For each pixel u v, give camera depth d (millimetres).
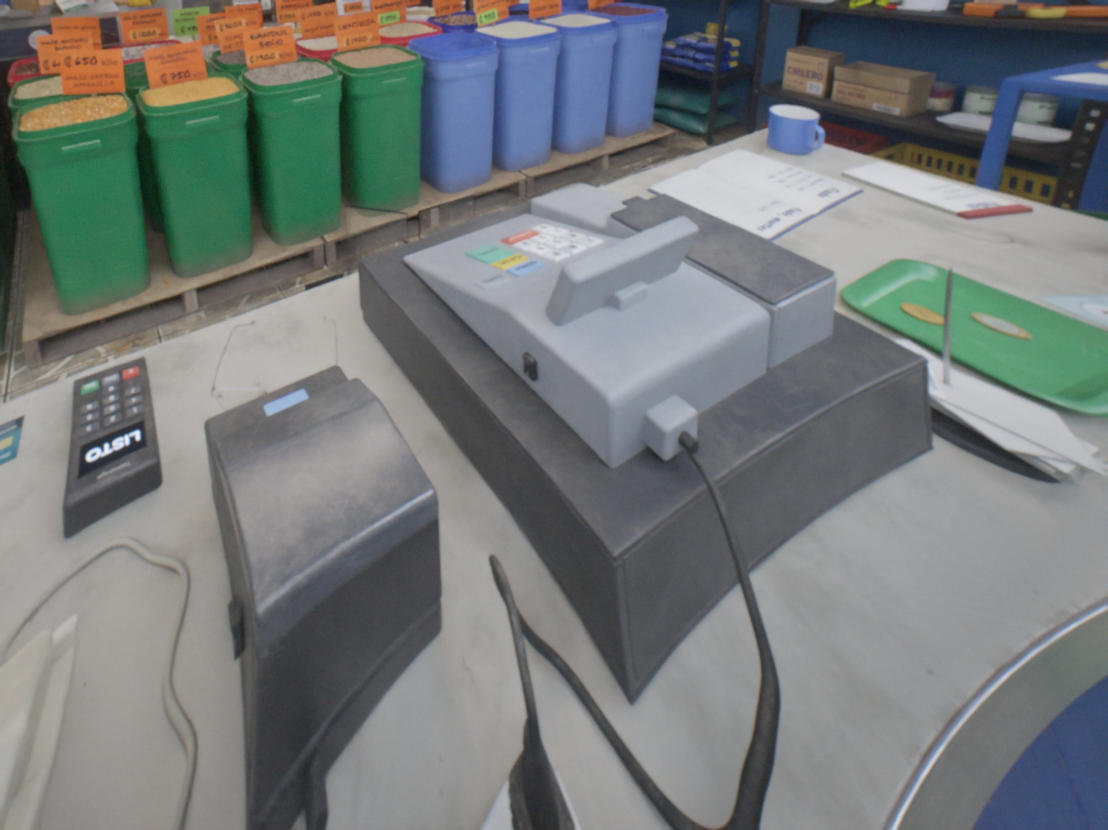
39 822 458
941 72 2869
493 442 563
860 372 600
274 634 404
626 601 456
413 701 468
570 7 3427
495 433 557
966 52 2802
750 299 593
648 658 472
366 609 442
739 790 441
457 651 485
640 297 592
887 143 2999
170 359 770
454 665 480
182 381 734
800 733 483
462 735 458
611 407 485
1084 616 581
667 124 3770
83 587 543
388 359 755
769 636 513
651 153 3341
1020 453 645
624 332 554
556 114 3098
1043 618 571
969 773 511
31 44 2900
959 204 1066
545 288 621
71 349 2047
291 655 414
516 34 2821
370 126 2447
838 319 663
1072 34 2627
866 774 481
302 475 471
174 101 2136
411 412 677
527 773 387
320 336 799
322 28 2960
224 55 2750
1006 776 548
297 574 413
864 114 2767
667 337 546
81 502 568
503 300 612
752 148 1302
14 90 2318
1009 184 2808
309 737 432
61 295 2029
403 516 447
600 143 3185
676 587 484
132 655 503
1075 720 588
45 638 469
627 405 492
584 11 3443
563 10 3444
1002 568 589
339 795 446
